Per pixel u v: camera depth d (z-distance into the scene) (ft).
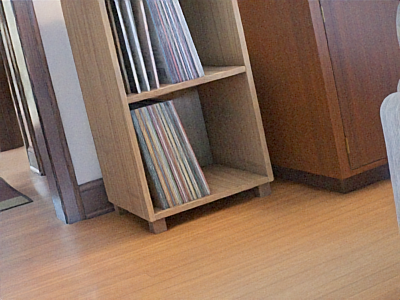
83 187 8.550
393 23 7.254
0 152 15.044
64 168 8.431
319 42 6.923
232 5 7.500
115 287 6.254
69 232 8.196
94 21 7.193
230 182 7.962
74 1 7.603
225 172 8.436
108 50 7.054
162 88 7.287
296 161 7.872
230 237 6.882
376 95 7.250
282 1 7.225
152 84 7.423
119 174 7.863
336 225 6.562
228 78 8.042
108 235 7.773
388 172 7.585
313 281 5.490
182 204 7.530
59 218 8.837
